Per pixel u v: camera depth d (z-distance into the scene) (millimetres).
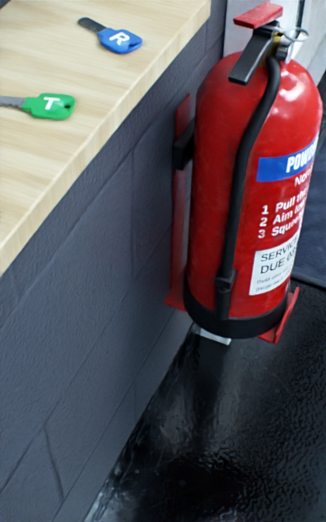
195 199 1021
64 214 767
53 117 446
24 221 396
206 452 1393
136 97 481
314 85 911
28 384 821
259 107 855
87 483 1162
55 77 476
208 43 1009
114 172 855
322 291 1647
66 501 1089
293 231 1032
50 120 447
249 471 1368
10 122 446
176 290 1224
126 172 889
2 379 754
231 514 1312
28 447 879
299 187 968
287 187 950
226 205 973
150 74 490
